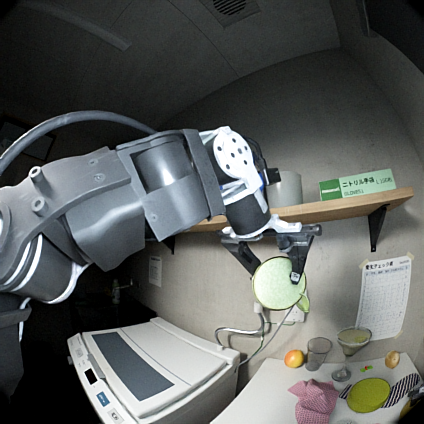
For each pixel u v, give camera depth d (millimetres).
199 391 269
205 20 495
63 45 379
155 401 187
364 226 379
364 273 341
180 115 1214
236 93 879
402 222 282
